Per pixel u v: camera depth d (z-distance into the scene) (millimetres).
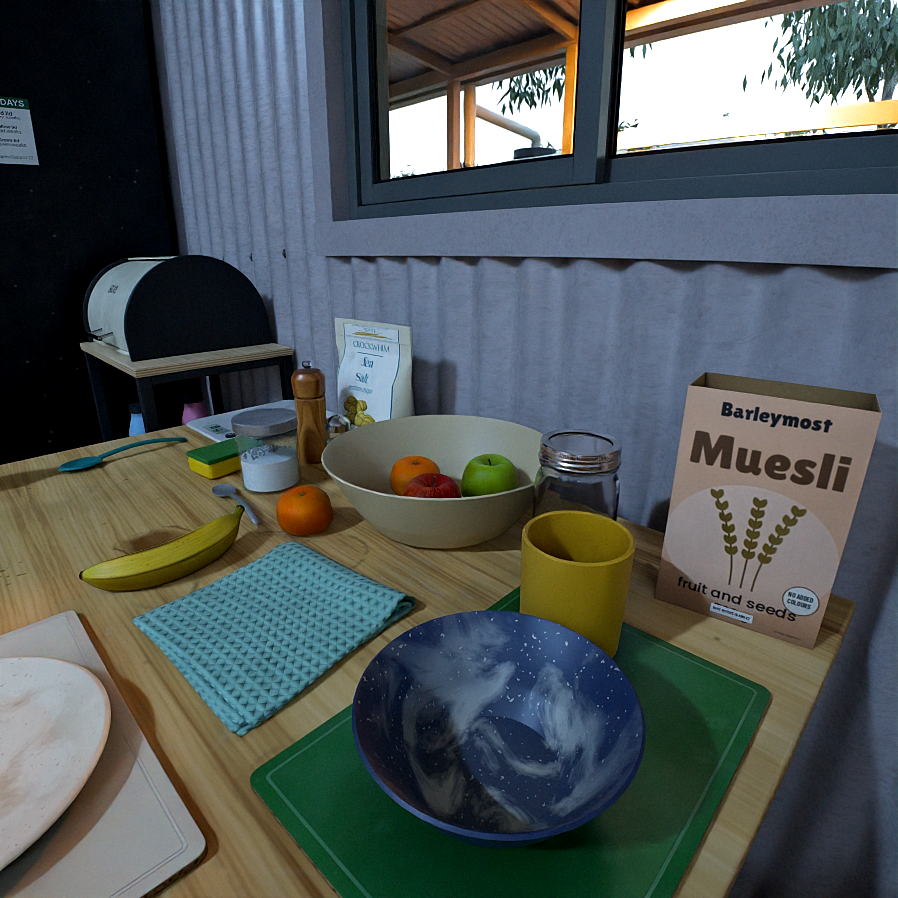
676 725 345
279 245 1105
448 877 257
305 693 380
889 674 489
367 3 809
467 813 278
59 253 1242
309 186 971
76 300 1293
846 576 506
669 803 293
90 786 298
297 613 460
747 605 438
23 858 256
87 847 264
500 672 349
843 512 378
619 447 468
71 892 243
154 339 1000
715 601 454
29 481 731
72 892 243
